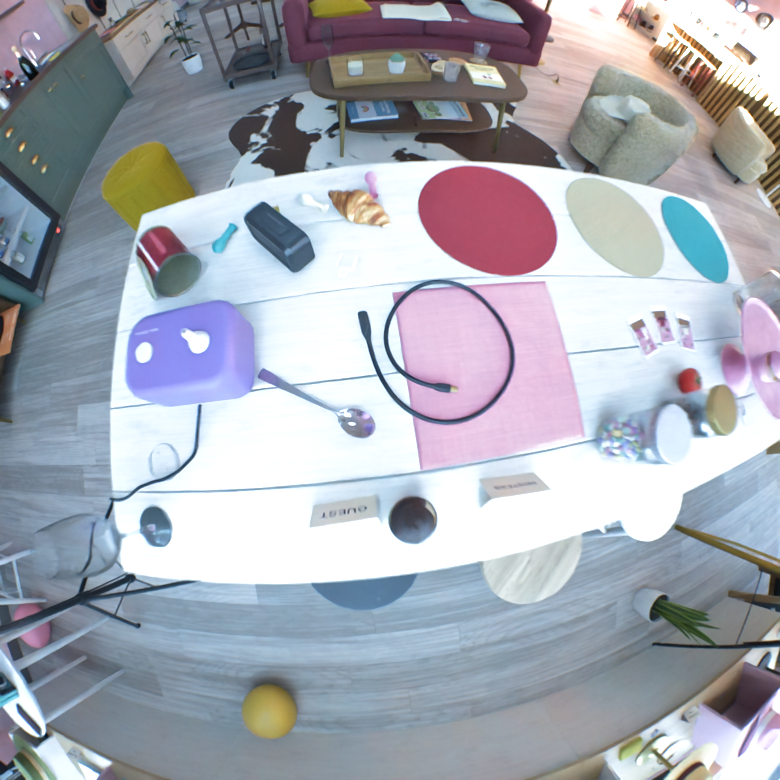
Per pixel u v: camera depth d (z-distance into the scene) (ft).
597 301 1.702
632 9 8.891
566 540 2.332
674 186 5.236
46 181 3.843
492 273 1.707
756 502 3.675
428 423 1.541
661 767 1.470
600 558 3.613
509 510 1.457
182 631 3.316
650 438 1.104
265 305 1.662
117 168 3.446
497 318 1.640
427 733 2.906
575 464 1.503
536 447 1.520
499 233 1.767
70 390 4.012
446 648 3.380
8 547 3.308
